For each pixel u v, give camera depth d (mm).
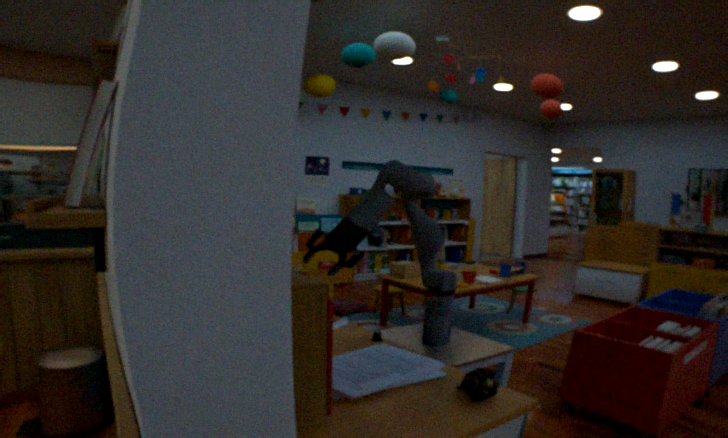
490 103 5984
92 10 2471
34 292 1682
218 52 327
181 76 314
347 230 1046
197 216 337
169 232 326
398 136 5637
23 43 3057
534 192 7303
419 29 3141
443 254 6184
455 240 6164
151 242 318
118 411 428
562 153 9317
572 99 5141
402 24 3044
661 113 5167
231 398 363
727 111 4629
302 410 718
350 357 1079
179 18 302
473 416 780
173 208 326
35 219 451
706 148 4967
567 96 5011
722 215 4839
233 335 362
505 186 7446
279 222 377
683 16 2326
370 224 1051
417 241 1439
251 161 357
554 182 12878
